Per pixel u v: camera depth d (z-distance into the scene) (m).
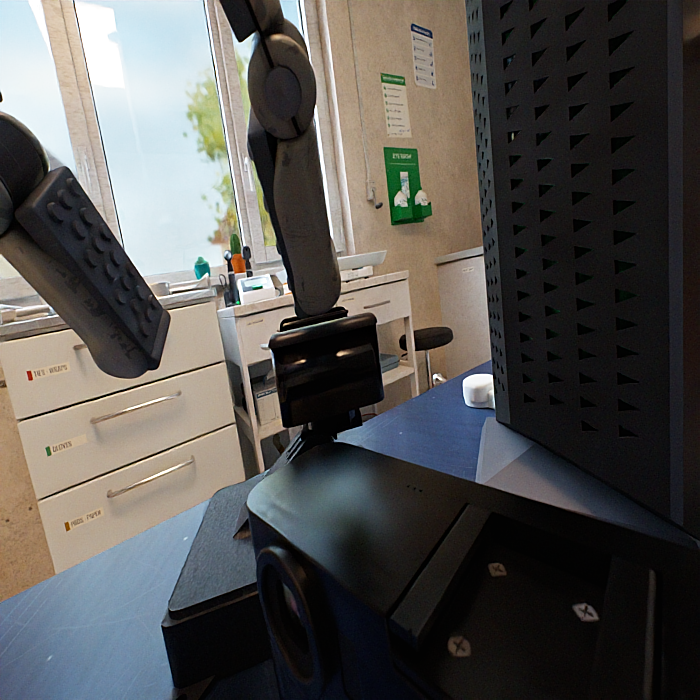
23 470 1.204
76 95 1.303
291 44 0.051
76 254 0.064
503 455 0.162
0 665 0.127
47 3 1.248
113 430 0.927
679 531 0.108
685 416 0.091
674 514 0.096
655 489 0.100
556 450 0.131
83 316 0.069
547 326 0.126
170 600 0.106
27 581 1.220
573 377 0.119
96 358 0.076
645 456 0.101
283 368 0.093
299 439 0.141
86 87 1.335
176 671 0.103
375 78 2.005
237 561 0.117
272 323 1.228
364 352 0.097
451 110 2.382
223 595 0.105
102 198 1.376
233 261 1.573
